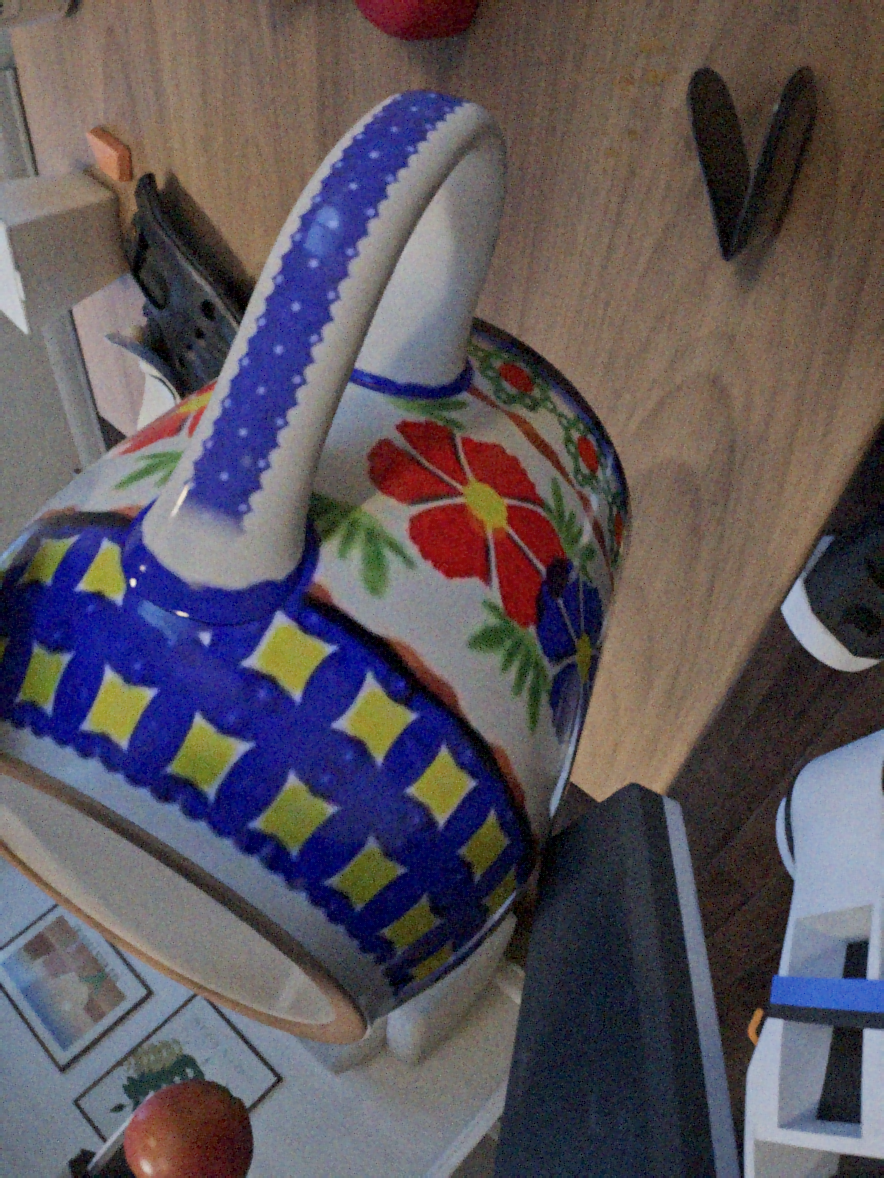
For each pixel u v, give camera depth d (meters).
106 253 0.594
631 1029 0.073
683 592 0.397
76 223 0.553
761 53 0.237
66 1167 0.381
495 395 0.113
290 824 0.074
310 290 0.077
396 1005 0.092
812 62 0.228
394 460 0.095
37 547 0.087
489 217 0.107
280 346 0.078
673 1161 0.060
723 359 0.312
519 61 0.299
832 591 0.962
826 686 1.299
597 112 0.290
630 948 0.080
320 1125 2.658
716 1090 0.068
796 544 0.335
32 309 0.566
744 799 1.600
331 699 0.077
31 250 0.534
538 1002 0.089
